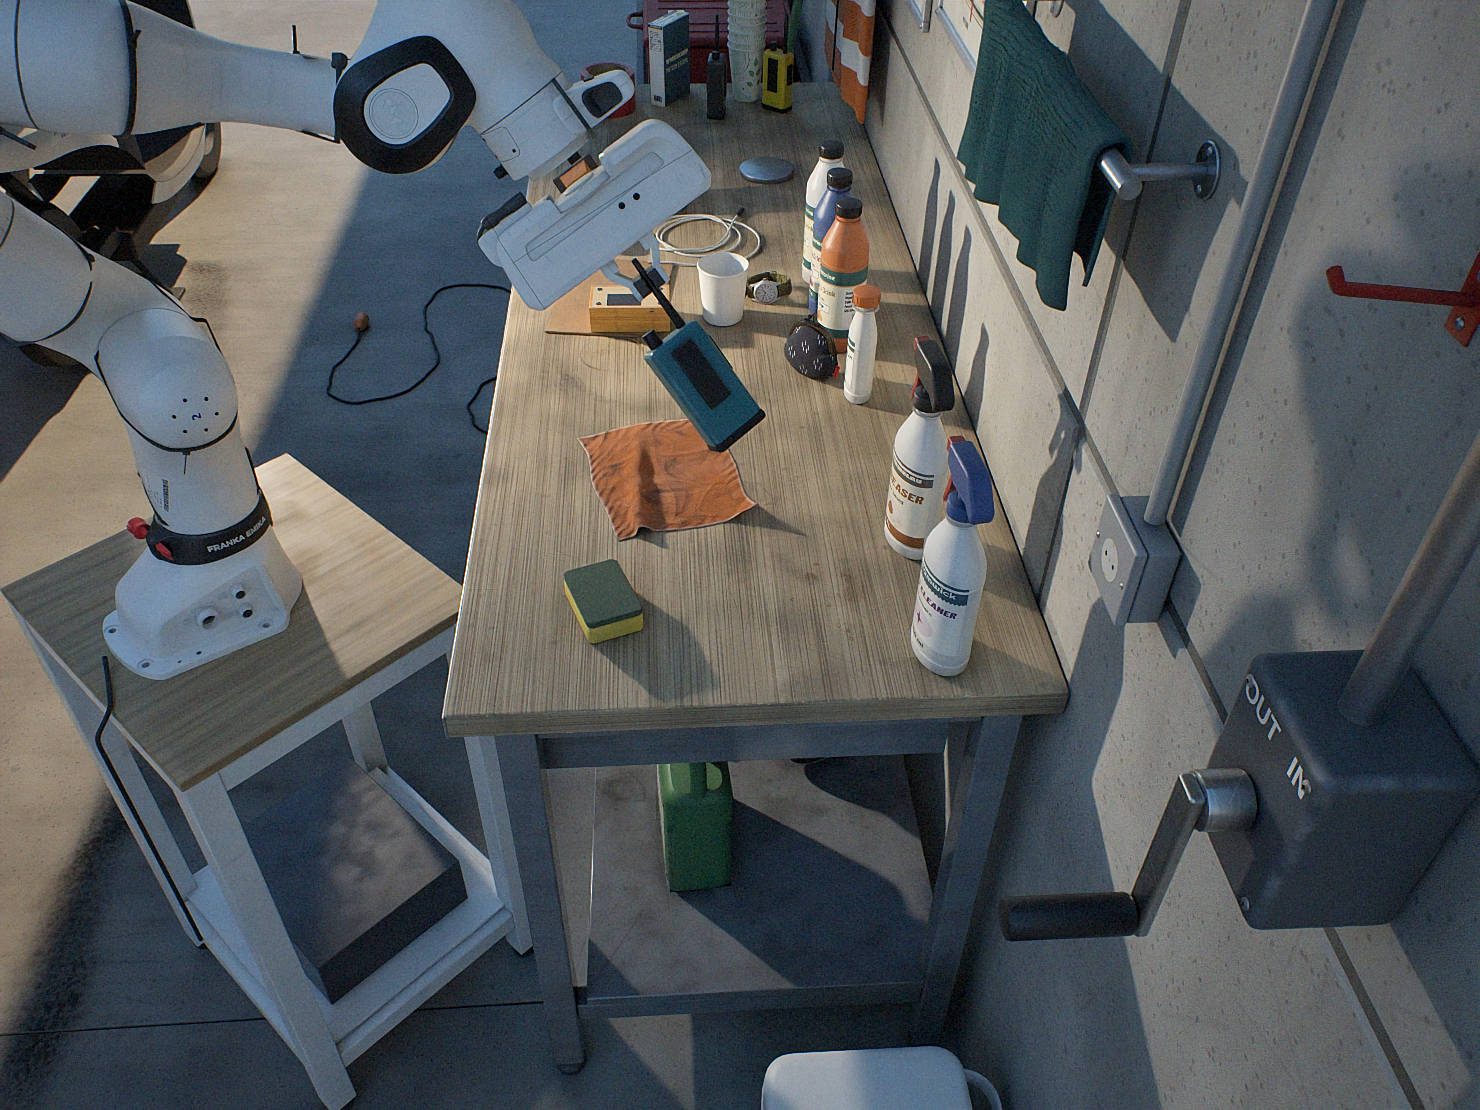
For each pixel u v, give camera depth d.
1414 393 0.676
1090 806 1.224
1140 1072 1.116
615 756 1.438
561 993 1.666
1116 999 1.171
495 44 0.949
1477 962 0.641
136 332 1.177
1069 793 1.288
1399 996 0.710
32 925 2.005
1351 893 0.681
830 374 1.690
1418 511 0.676
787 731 1.428
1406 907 0.700
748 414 1.125
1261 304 0.844
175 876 1.844
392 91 0.935
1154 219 1.021
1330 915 0.696
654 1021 1.889
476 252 3.823
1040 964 1.415
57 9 0.877
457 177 4.244
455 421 3.117
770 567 1.410
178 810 2.181
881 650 1.310
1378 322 0.708
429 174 4.259
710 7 3.324
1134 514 1.017
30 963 1.954
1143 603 1.014
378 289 3.633
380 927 1.743
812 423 1.635
